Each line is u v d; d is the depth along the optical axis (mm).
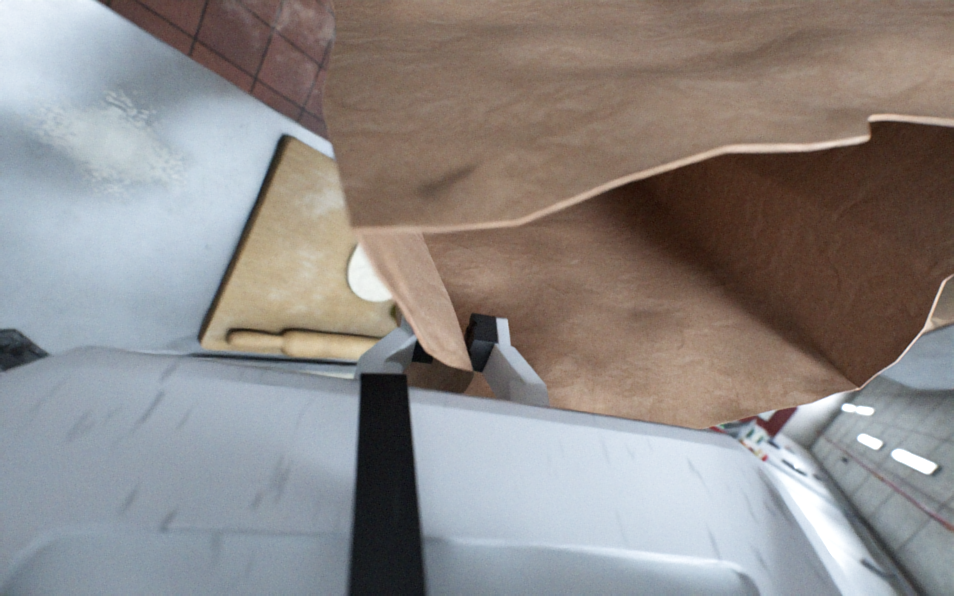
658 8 192
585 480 101
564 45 133
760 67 120
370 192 78
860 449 6923
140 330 573
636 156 80
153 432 83
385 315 835
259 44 1209
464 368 125
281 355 744
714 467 116
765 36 145
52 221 466
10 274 468
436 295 141
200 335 618
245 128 532
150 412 86
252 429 88
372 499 77
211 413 89
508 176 82
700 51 139
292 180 578
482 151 87
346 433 93
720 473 115
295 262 644
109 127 456
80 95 433
